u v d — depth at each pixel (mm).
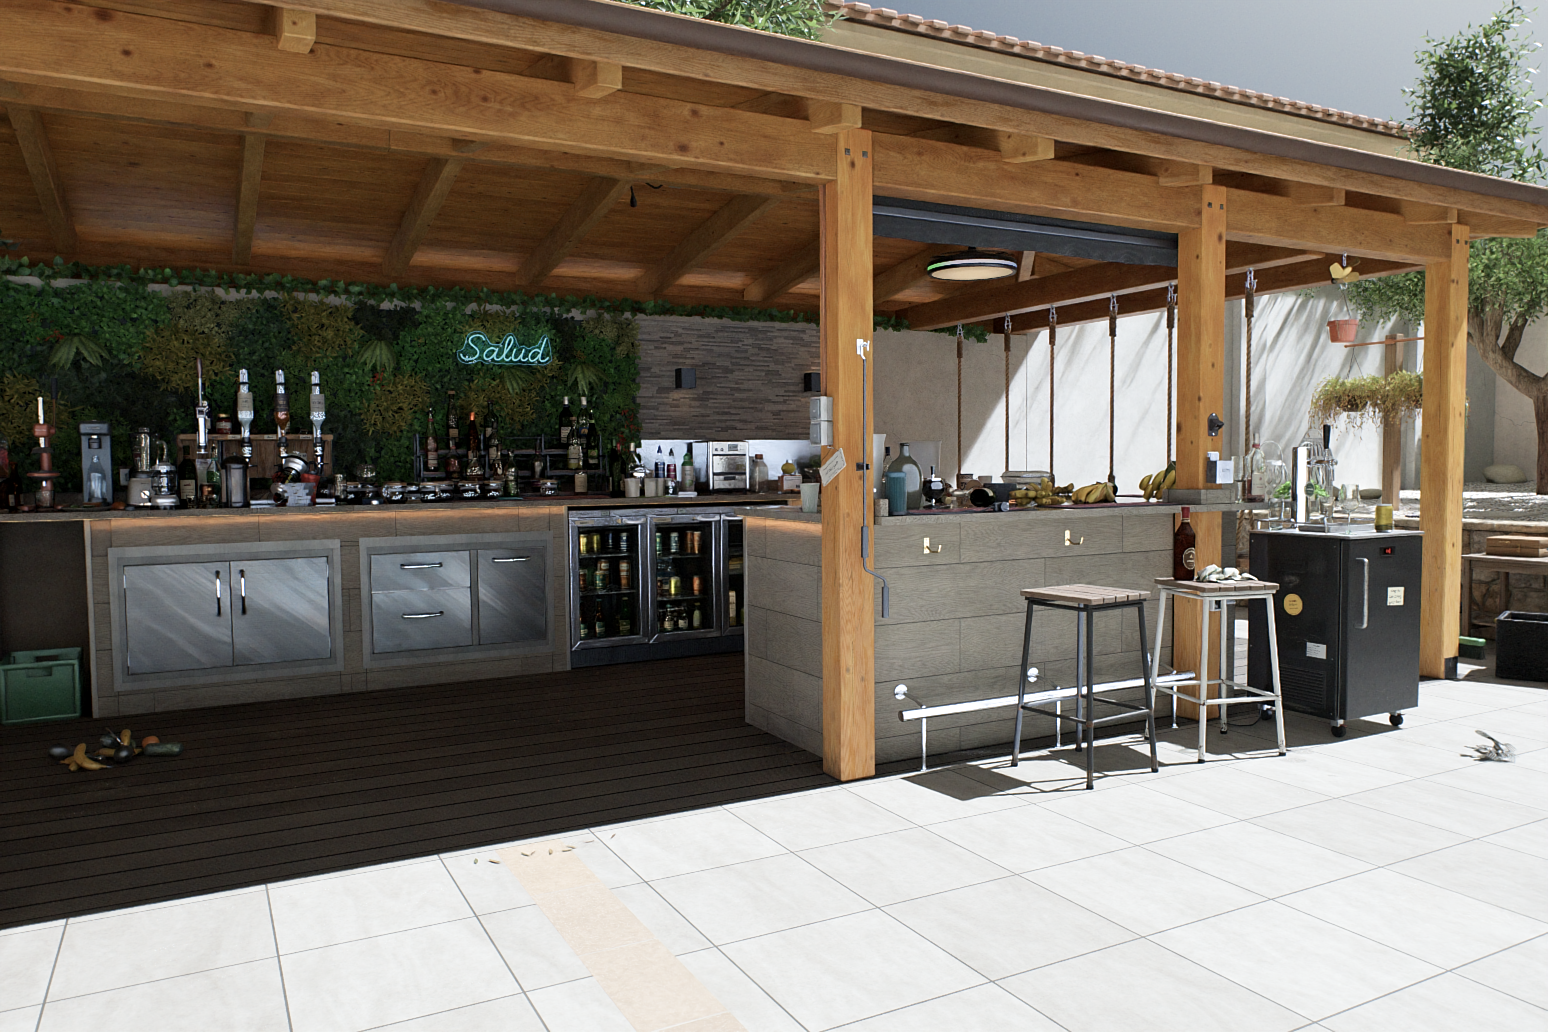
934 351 8026
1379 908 2732
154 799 3718
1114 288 6127
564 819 3474
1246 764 4020
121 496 5632
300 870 3055
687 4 7226
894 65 3373
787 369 7429
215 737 4558
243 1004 2297
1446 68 13205
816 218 6458
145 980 2409
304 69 2925
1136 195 4368
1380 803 3556
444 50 3535
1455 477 5474
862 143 3753
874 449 4263
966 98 3631
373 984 2381
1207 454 4626
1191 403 4639
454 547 5635
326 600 5355
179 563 5058
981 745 4301
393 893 2884
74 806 3649
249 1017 2243
